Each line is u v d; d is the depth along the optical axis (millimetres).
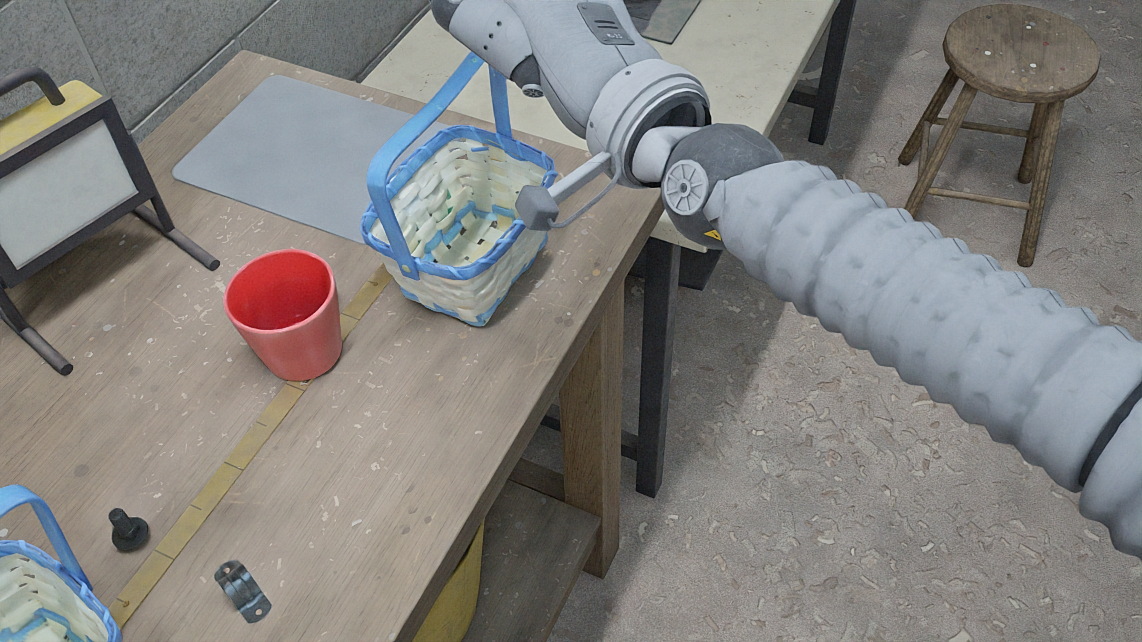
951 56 2057
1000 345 515
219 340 1068
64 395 1028
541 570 1622
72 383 1037
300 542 918
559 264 1122
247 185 1211
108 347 1066
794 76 1522
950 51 2061
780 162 626
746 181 620
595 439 1506
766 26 1589
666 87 676
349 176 1217
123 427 1002
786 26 1588
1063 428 493
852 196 593
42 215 997
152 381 1036
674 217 665
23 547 790
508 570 1624
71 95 991
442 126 1270
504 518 1682
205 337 1071
